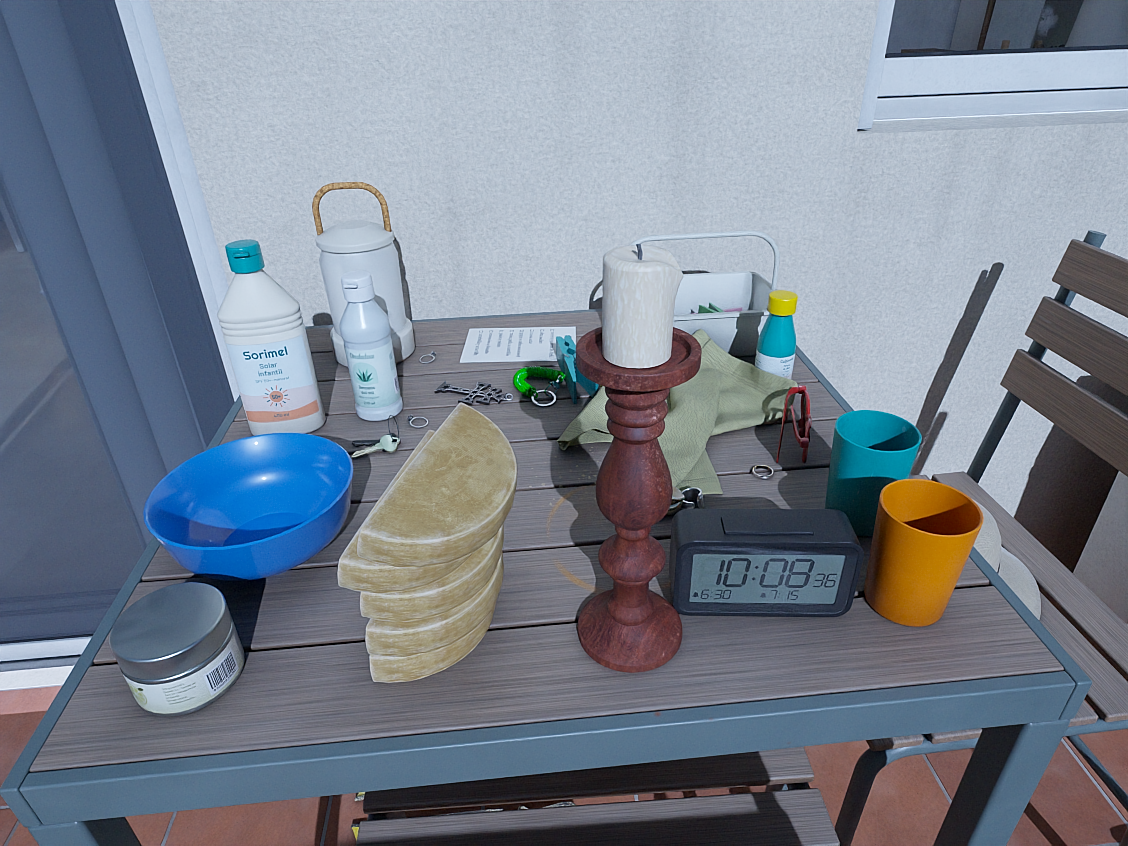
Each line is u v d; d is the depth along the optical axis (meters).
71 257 1.065
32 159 0.994
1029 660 0.497
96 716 0.477
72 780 0.439
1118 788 0.957
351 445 0.756
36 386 1.162
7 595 1.370
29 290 1.084
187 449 1.247
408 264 1.044
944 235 1.100
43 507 1.279
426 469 0.468
